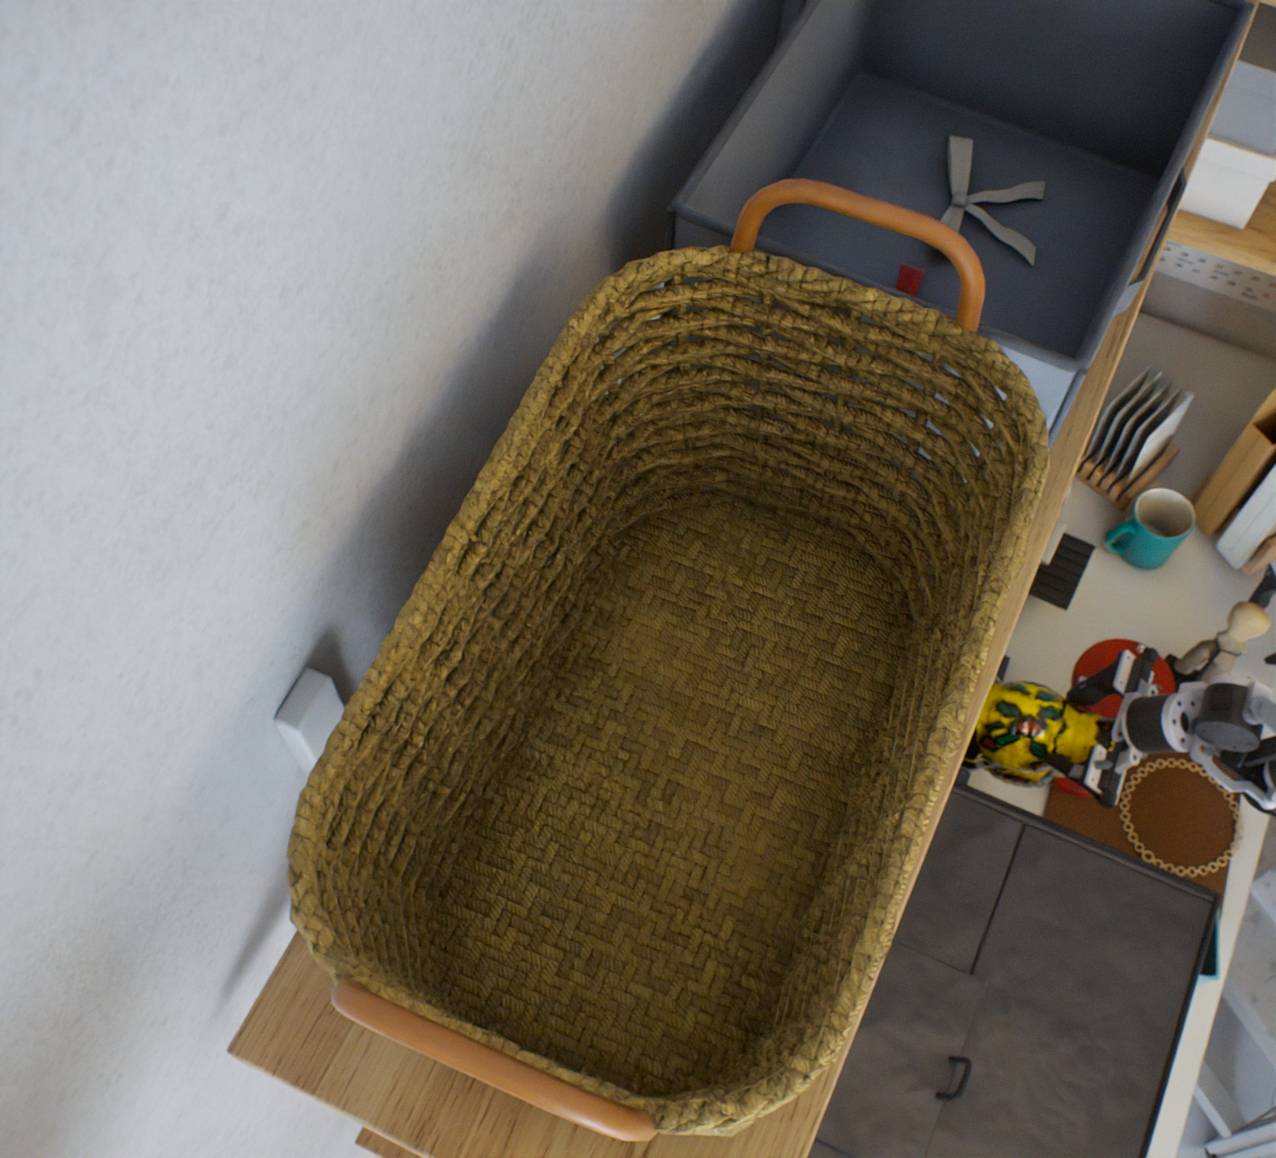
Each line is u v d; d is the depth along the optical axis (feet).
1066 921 4.145
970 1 2.638
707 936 2.060
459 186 1.708
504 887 2.090
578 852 2.116
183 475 1.384
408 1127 1.955
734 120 2.256
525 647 2.078
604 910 2.076
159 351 1.263
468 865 2.105
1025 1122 3.885
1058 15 2.576
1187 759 6.113
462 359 1.935
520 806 2.148
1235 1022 8.109
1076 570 6.343
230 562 1.545
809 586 2.329
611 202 2.258
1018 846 4.250
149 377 1.265
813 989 1.728
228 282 1.323
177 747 1.602
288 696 1.829
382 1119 1.960
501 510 1.850
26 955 1.469
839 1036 1.483
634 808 2.149
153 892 1.693
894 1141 3.843
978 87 2.786
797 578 2.336
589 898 2.084
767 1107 1.456
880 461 2.187
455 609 1.803
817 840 2.129
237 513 1.516
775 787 2.167
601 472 2.177
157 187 1.168
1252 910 6.845
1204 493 6.470
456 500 2.136
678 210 2.171
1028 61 2.684
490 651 1.968
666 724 2.213
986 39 2.689
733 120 2.256
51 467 1.184
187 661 1.543
